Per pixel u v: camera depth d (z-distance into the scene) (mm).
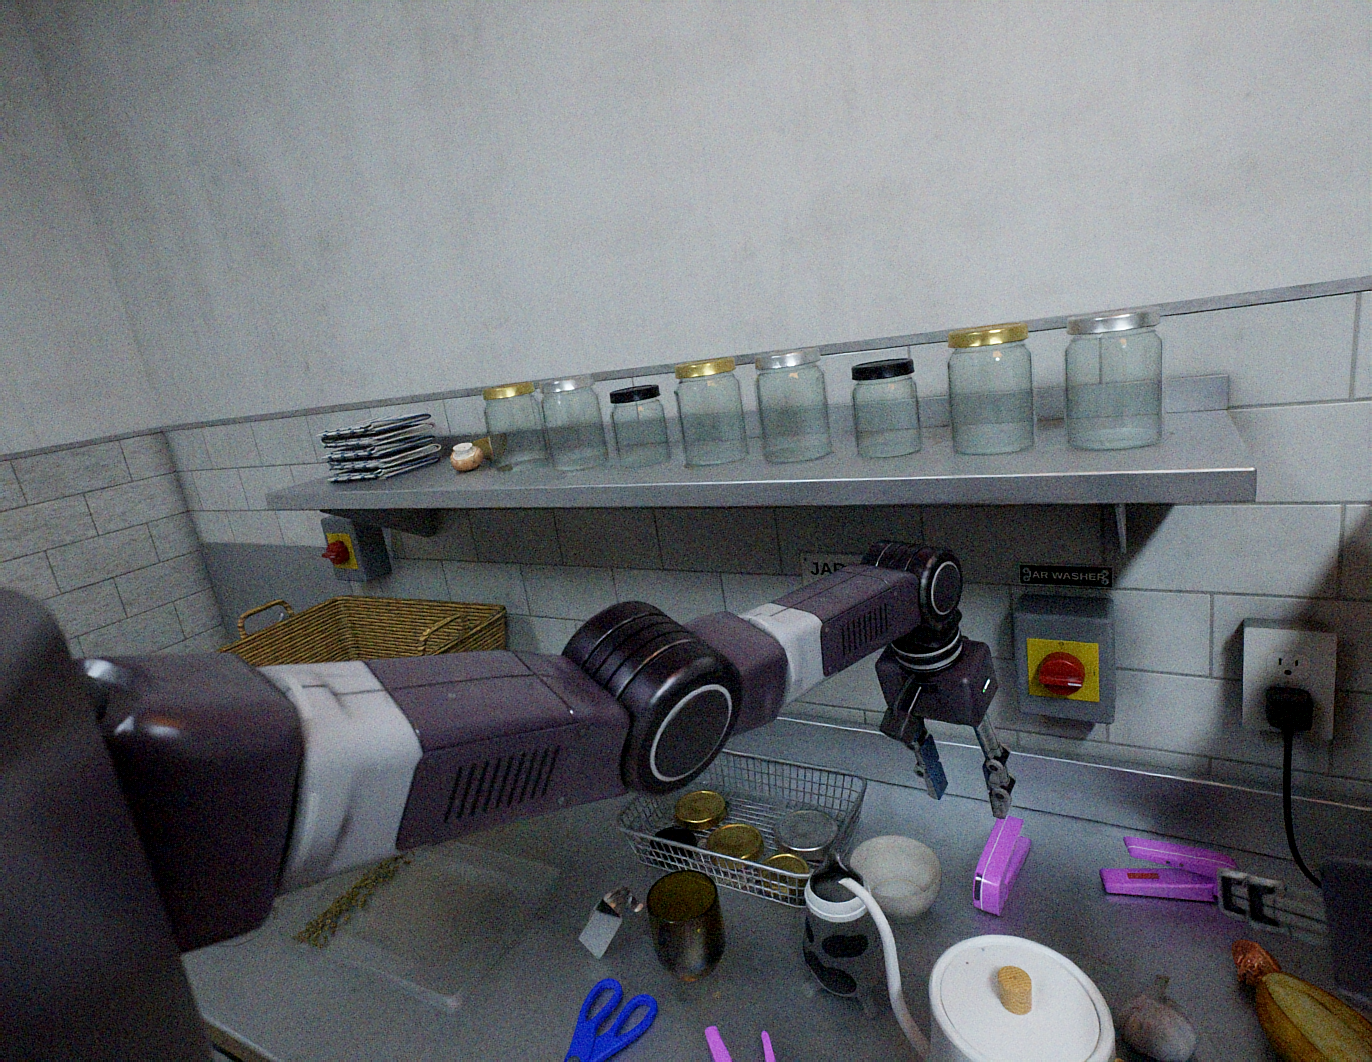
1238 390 768
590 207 1084
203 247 1564
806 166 919
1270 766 850
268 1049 816
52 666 168
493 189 1160
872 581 617
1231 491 587
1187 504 817
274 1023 846
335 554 1470
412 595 1538
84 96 1616
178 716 267
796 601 594
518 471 1066
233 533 1818
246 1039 833
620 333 1119
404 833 343
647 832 1051
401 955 907
